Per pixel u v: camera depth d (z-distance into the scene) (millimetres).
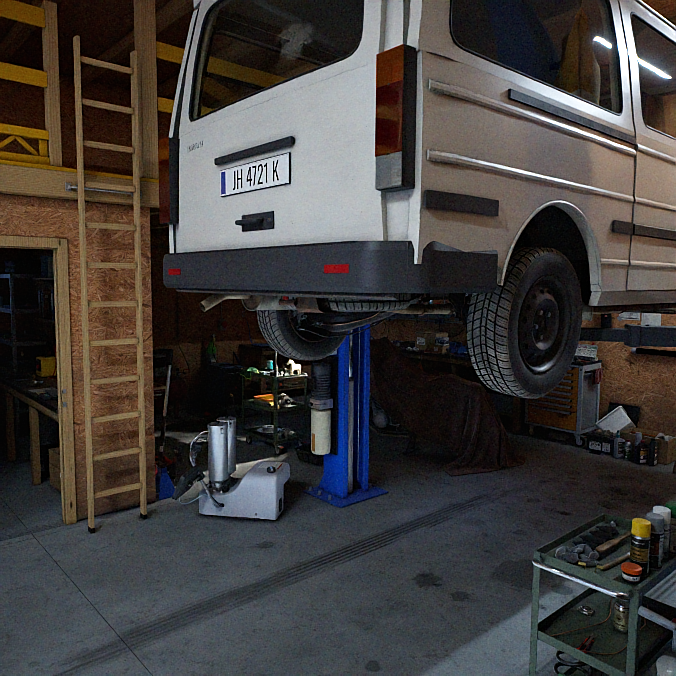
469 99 1976
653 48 3718
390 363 6447
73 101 7247
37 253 6825
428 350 8393
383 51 1985
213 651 2974
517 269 2347
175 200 3088
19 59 6693
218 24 3167
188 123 2964
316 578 3716
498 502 5034
